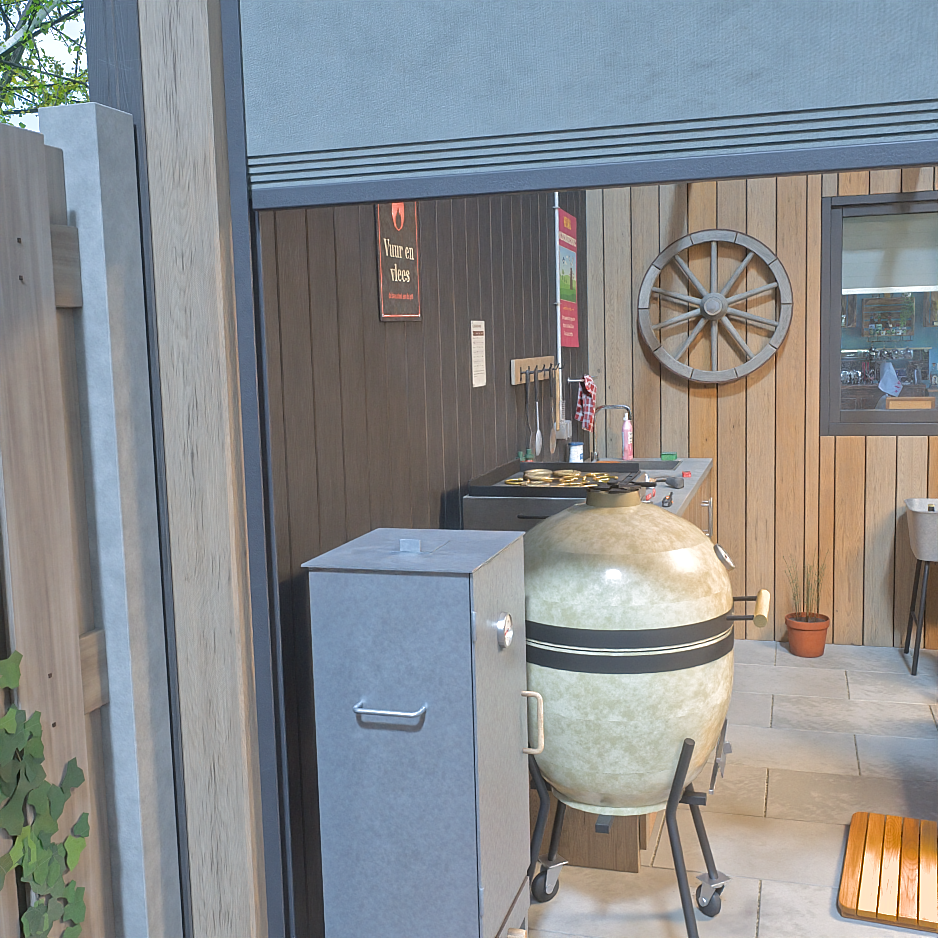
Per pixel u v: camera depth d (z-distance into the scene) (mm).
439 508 3141
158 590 1776
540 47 1565
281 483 2178
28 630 1513
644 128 1540
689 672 2326
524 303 4105
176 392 1747
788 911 2817
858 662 4909
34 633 1525
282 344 2178
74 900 1606
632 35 1526
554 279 4607
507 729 2092
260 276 1764
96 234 1630
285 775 1860
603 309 5326
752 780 3648
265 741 1820
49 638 1555
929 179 4839
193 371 1734
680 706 2325
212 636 1781
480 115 1601
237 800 1804
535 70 1570
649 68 1525
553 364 4509
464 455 3374
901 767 3721
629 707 2303
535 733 2427
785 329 5025
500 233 3764
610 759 2346
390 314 2736
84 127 1615
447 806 1927
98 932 1670
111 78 1715
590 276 5323
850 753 3858
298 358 2248
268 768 1824
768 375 5137
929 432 4966
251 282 1729
